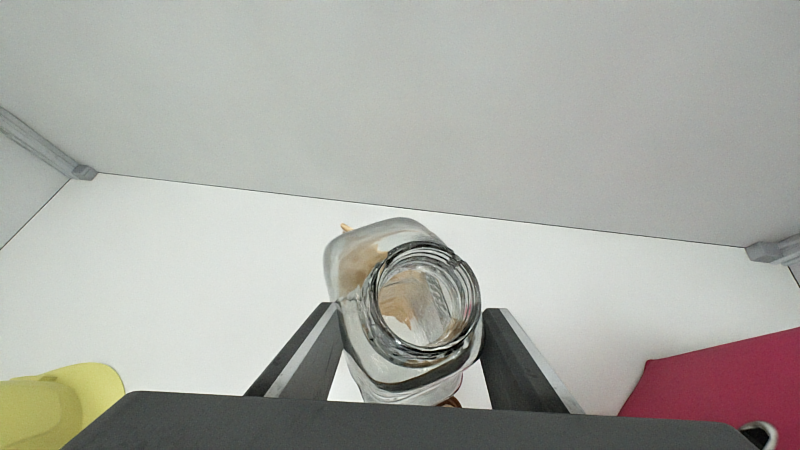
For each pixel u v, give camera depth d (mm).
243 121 492
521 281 527
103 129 574
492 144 444
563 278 527
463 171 502
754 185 425
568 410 57
